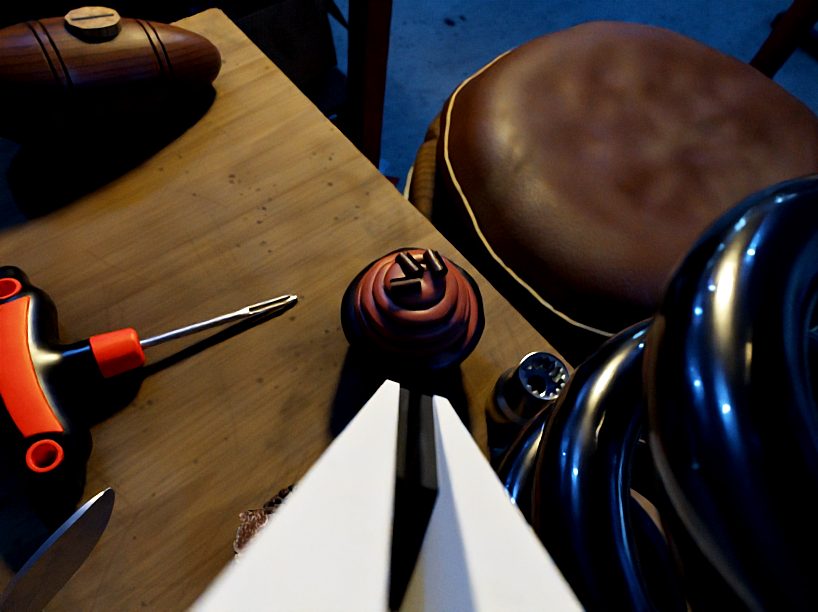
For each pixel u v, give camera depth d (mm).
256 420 261
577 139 455
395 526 68
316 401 268
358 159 341
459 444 66
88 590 222
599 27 519
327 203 324
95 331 273
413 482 65
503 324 297
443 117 495
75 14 288
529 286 414
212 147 335
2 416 223
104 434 251
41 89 278
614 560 72
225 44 378
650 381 53
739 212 63
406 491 68
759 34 1755
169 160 327
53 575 179
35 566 161
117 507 238
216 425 258
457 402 274
